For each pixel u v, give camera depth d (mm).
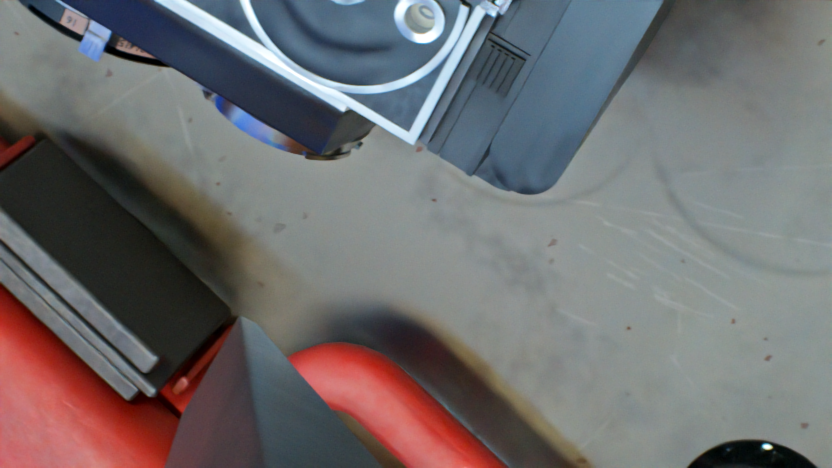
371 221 452
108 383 433
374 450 476
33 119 469
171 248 471
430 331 459
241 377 149
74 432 427
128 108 460
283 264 464
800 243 423
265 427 134
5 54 464
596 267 440
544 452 462
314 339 469
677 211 428
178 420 443
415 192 446
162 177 464
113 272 445
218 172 459
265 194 458
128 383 431
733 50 411
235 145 455
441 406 443
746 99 414
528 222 440
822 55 405
